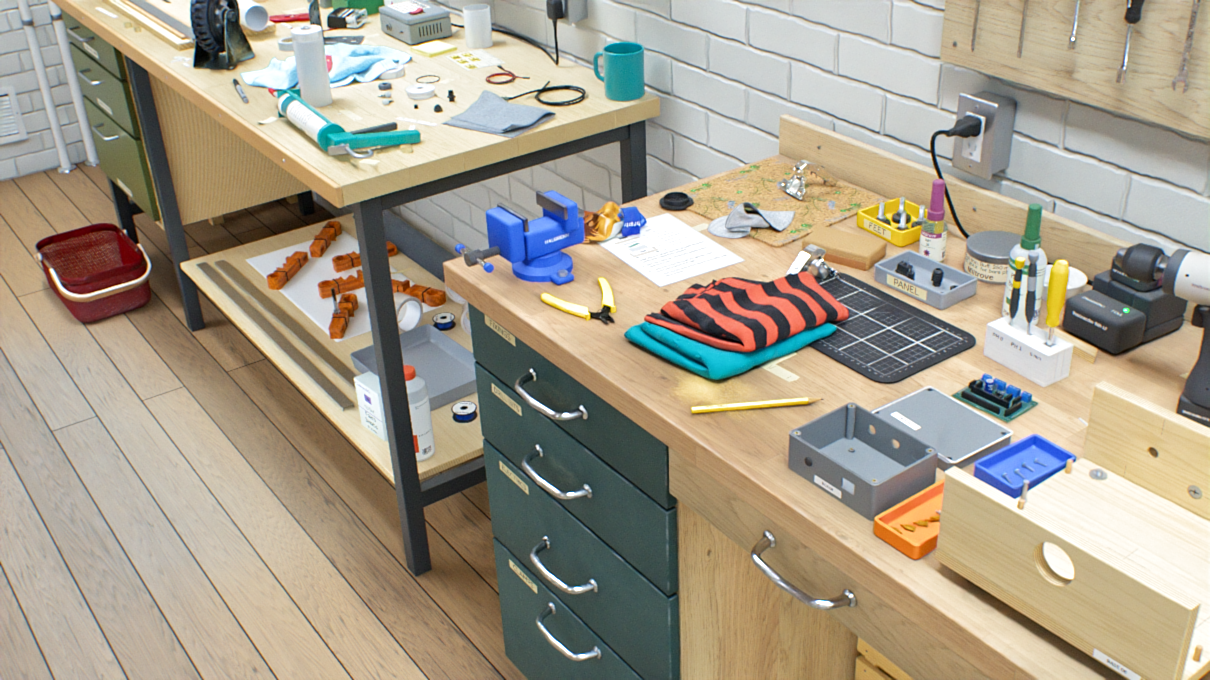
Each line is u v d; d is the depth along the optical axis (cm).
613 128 248.7
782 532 142.8
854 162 208.6
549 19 280.5
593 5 264.7
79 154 486.0
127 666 247.1
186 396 334.0
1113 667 110.8
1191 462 125.3
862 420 143.9
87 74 361.5
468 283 185.6
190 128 346.7
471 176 236.6
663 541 166.5
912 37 196.2
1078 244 177.1
